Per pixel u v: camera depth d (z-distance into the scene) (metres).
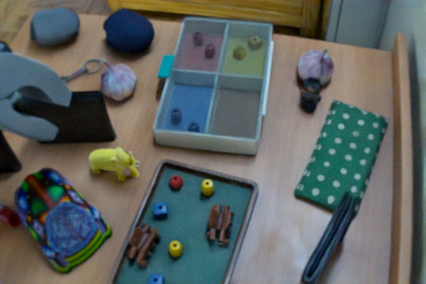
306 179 0.639
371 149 0.657
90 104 0.629
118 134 0.706
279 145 0.687
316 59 0.719
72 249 0.575
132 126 0.714
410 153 0.618
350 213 0.525
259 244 0.604
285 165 0.668
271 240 0.607
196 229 0.613
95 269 0.591
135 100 0.741
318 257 0.496
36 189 0.563
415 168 0.652
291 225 0.617
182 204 0.633
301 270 0.582
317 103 0.727
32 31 0.786
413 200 0.635
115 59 0.792
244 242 0.607
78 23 0.801
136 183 0.660
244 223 0.604
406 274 0.525
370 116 0.692
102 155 0.632
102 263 0.595
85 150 0.692
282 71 0.764
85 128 0.671
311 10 1.914
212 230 0.591
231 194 0.639
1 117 0.445
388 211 0.621
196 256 0.592
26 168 0.678
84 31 0.835
